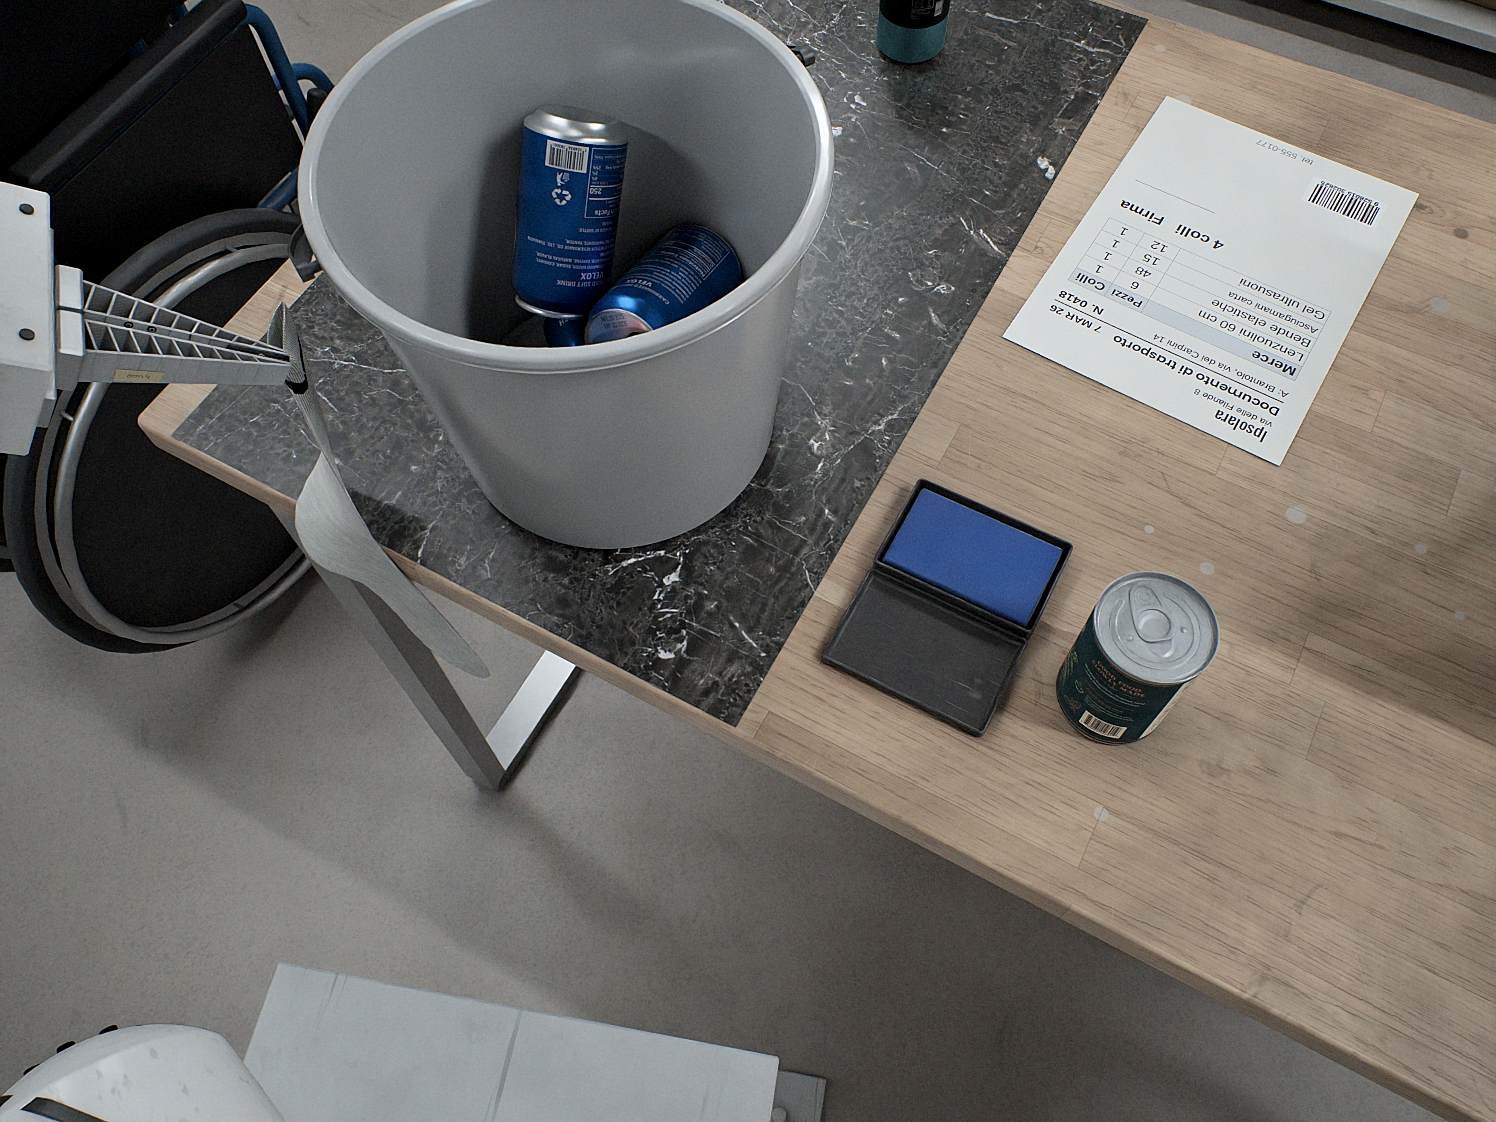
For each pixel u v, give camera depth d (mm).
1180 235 899
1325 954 650
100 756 1644
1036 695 725
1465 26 2129
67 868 1571
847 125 961
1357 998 639
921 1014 1466
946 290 878
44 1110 389
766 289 570
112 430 1325
